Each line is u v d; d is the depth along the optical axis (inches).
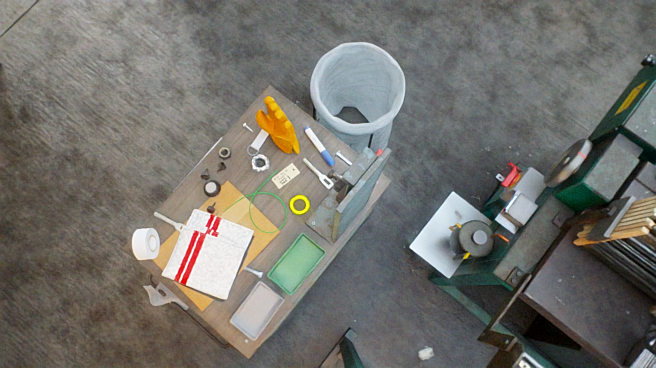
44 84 90.20
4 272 83.39
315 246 52.44
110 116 88.90
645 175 45.40
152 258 50.60
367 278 82.83
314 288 82.54
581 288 48.65
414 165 86.75
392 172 86.52
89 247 84.15
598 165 46.10
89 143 87.89
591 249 46.09
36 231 84.76
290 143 51.41
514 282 49.53
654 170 45.49
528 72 90.17
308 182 53.99
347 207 33.26
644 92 47.92
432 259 67.42
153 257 50.83
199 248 51.25
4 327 81.59
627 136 47.68
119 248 84.08
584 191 46.83
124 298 82.39
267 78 90.23
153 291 59.73
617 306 48.29
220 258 51.03
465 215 68.63
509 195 57.76
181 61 91.00
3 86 90.15
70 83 90.21
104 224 84.93
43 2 93.52
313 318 81.56
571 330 48.01
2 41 91.94
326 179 54.04
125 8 93.22
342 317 81.56
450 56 90.91
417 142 87.61
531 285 48.73
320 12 92.86
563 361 73.33
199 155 87.34
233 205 53.35
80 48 91.60
